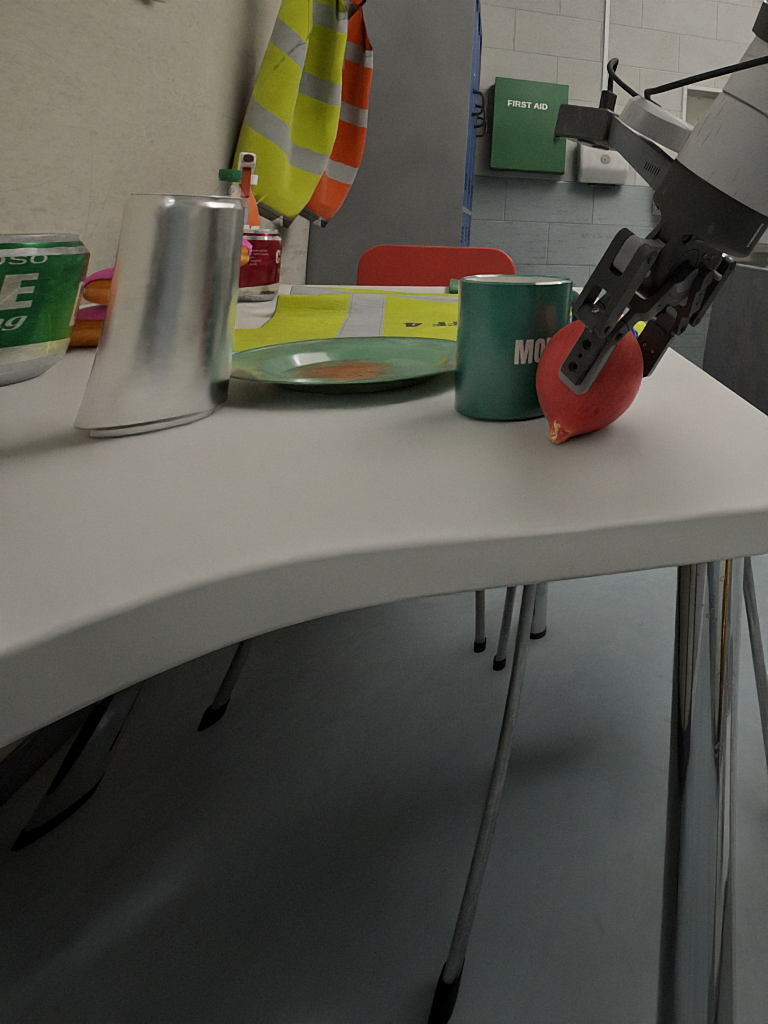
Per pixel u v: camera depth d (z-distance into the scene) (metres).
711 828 0.349
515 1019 0.839
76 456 0.370
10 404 0.483
